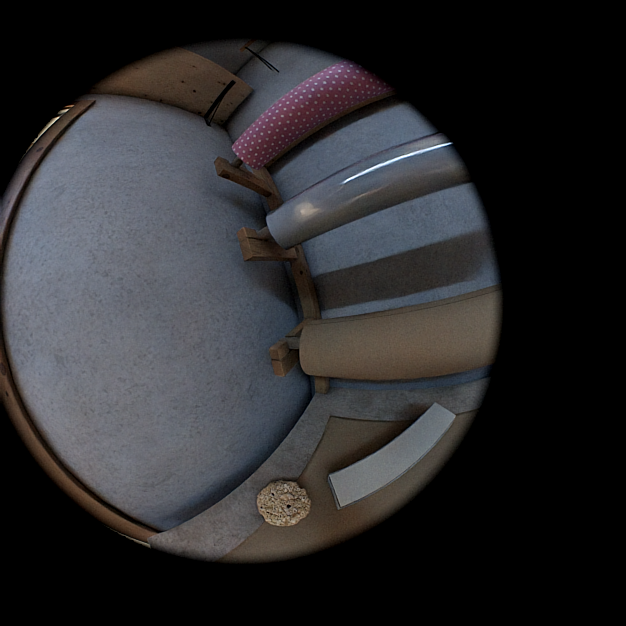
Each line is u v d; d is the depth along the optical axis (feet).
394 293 0.753
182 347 0.675
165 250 0.696
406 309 0.355
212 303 0.845
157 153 0.673
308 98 0.228
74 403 0.246
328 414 0.900
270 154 0.666
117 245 0.517
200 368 0.713
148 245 0.632
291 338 0.864
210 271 0.874
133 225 0.578
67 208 0.296
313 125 0.403
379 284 0.845
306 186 1.079
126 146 0.483
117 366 0.444
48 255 0.251
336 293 1.162
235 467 0.646
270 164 1.176
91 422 0.268
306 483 0.375
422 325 0.258
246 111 1.088
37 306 0.208
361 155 0.575
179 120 0.841
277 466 0.576
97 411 0.311
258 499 0.325
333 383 1.288
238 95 0.834
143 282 0.598
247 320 1.006
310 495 0.281
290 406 1.185
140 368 0.514
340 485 0.236
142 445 0.381
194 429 0.587
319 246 1.185
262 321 1.108
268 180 1.160
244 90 0.738
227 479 0.568
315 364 0.603
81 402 0.273
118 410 0.382
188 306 0.741
